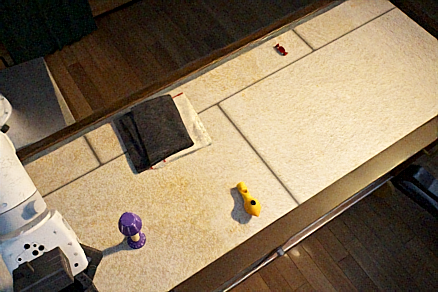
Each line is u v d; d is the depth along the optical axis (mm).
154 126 918
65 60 2278
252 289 1677
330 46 1074
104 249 818
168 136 903
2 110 1078
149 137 911
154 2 2496
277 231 847
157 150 893
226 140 938
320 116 968
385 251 1748
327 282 1688
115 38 2355
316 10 1161
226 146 930
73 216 852
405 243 1766
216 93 1003
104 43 2337
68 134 965
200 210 856
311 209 870
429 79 1018
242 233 831
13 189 480
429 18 1139
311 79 1021
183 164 909
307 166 904
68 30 2180
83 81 2205
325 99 991
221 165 907
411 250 1749
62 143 962
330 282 1688
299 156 916
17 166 493
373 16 1125
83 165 909
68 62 2271
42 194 876
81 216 852
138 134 924
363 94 998
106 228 839
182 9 2465
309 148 926
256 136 942
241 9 2462
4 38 1995
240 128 953
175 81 1041
